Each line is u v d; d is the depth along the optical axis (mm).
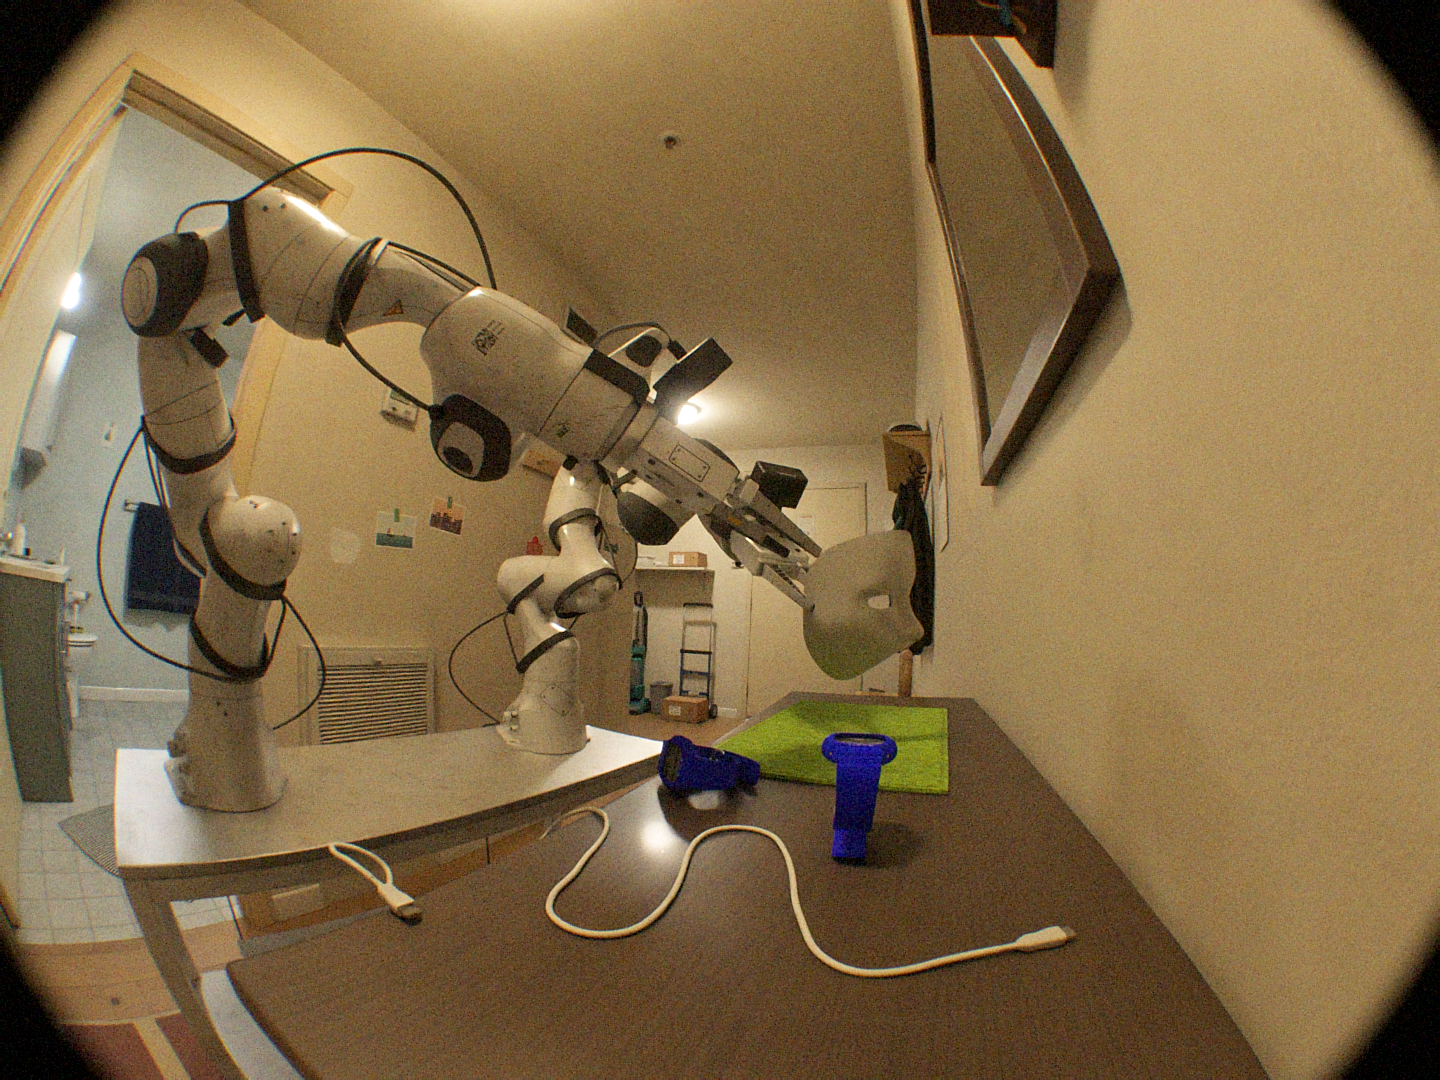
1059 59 179
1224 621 151
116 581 1557
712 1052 106
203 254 231
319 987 88
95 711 1168
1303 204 55
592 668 2296
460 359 336
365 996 95
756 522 680
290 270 280
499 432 382
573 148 1311
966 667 1020
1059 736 376
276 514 422
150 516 1771
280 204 261
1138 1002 83
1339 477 75
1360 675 60
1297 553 101
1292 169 51
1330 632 79
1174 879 142
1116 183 188
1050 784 377
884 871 238
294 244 275
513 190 1485
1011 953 142
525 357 344
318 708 980
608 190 1537
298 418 975
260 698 440
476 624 1621
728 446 4549
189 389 318
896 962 153
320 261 294
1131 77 118
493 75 946
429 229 1286
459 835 537
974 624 944
